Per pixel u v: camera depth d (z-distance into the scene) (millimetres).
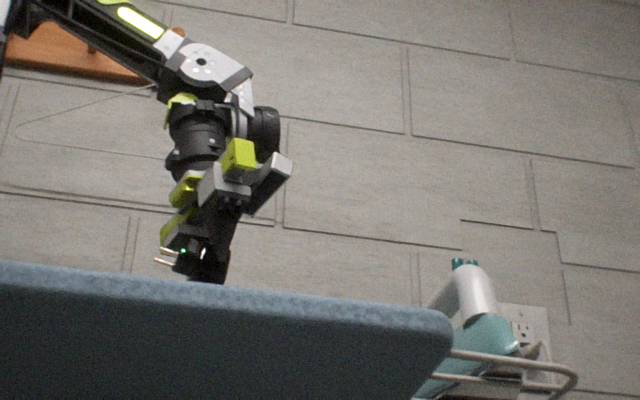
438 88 1482
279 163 952
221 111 969
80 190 1223
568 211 1395
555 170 1437
